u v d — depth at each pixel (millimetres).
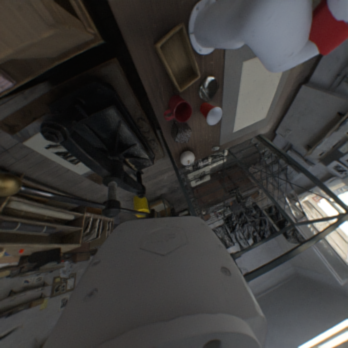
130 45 271
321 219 672
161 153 945
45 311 2177
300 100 1645
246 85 479
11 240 1040
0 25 84
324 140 1516
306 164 2006
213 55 354
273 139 2607
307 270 2765
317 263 2397
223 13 180
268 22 131
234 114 596
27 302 2000
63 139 292
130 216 3365
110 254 61
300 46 159
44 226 1184
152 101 412
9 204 952
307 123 1693
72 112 357
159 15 242
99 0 523
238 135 757
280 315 2076
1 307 1725
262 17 129
